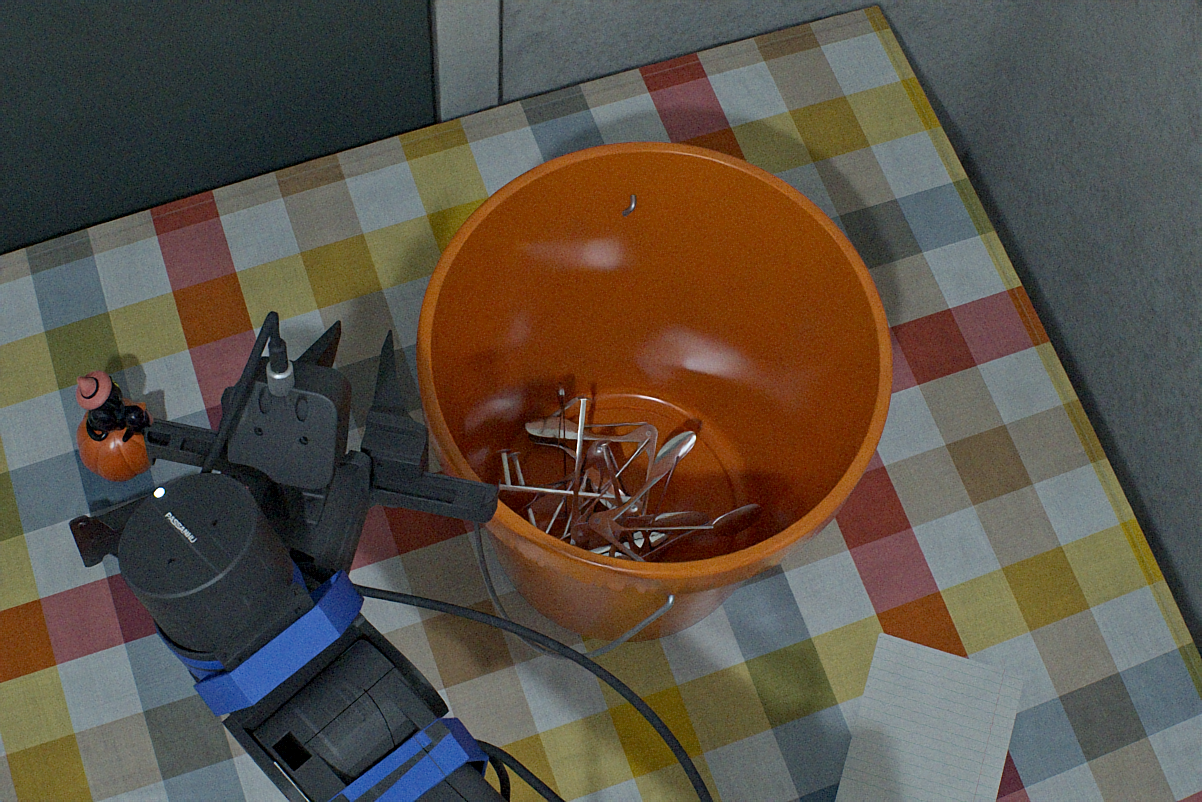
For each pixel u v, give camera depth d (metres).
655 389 1.192
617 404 1.195
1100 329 1.592
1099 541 1.178
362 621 0.705
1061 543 1.176
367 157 1.265
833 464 0.965
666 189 0.990
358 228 1.241
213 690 0.678
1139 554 1.176
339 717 0.662
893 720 1.119
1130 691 1.136
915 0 1.467
